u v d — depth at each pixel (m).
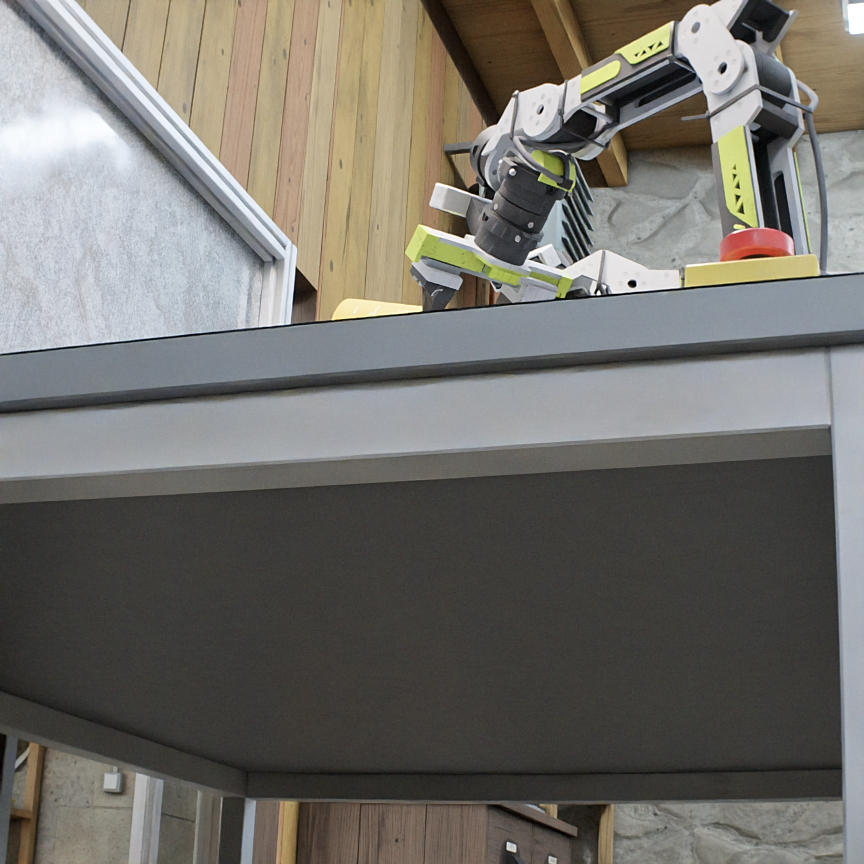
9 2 1.855
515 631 1.242
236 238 2.464
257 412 0.746
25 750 6.180
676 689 1.462
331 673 1.454
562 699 1.535
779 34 1.311
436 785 2.152
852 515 0.637
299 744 1.934
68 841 5.979
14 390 0.786
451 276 1.510
